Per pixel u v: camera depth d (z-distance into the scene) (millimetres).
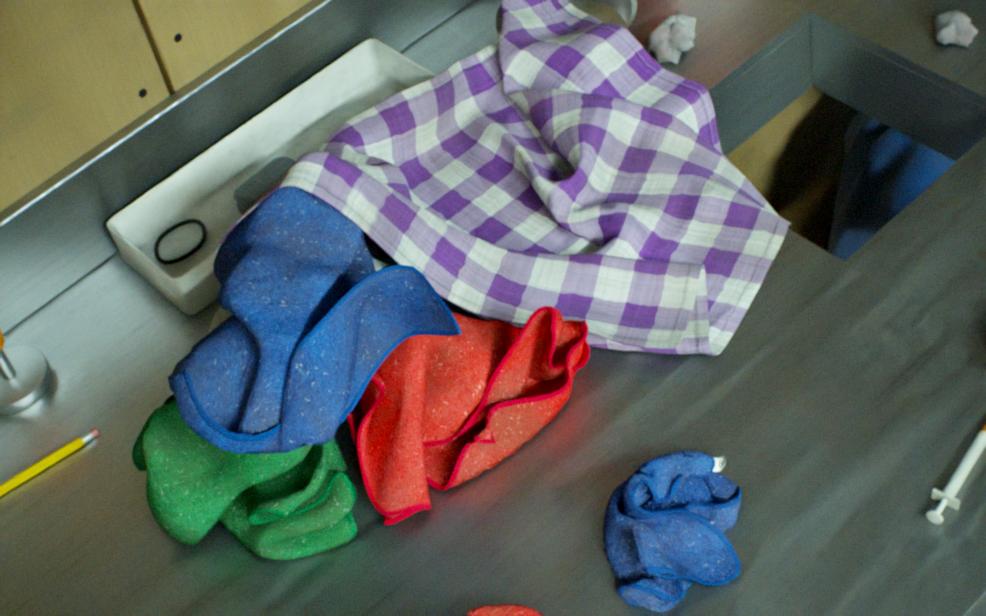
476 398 1184
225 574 1155
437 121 1407
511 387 1184
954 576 1055
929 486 1104
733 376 1196
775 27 1448
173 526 1156
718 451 1154
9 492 1239
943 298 1211
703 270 1263
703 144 1379
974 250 1237
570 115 1367
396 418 1168
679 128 1377
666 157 1356
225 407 1117
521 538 1133
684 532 1101
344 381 1106
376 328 1164
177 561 1169
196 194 1411
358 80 1477
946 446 1124
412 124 1386
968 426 1131
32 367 1306
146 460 1147
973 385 1154
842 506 1106
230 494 1146
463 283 1244
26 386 1294
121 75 1323
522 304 1253
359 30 1462
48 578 1178
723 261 1270
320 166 1201
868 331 1203
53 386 1305
